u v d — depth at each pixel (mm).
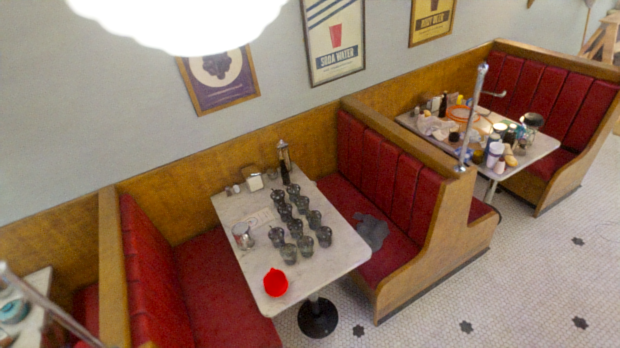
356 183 2544
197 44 614
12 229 1748
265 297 1631
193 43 581
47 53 1452
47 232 1849
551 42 3470
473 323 2121
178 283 2015
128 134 1807
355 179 2536
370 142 2162
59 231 1880
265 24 1865
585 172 2714
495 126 2348
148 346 1160
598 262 2347
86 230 1959
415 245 2100
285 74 2096
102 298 1298
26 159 1626
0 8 1307
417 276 2057
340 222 1958
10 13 1328
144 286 1462
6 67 1408
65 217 1855
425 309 2229
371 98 2561
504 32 2986
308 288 1642
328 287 2442
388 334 2129
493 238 2608
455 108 2804
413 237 2089
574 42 3711
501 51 2916
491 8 2732
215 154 2127
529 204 2808
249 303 1920
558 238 2539
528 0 2908
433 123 2592
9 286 1807
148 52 1647
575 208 2744
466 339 2051
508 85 2915
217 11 514
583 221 2634
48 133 1614
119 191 1934
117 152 1828
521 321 2097
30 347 1570
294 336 2190
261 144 2267
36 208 1770
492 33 2908
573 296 2181
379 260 2045
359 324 2202
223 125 2066
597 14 3640
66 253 1972
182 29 526
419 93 2814
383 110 2701
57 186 1764
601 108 2358
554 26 3340
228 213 2130
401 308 2214
